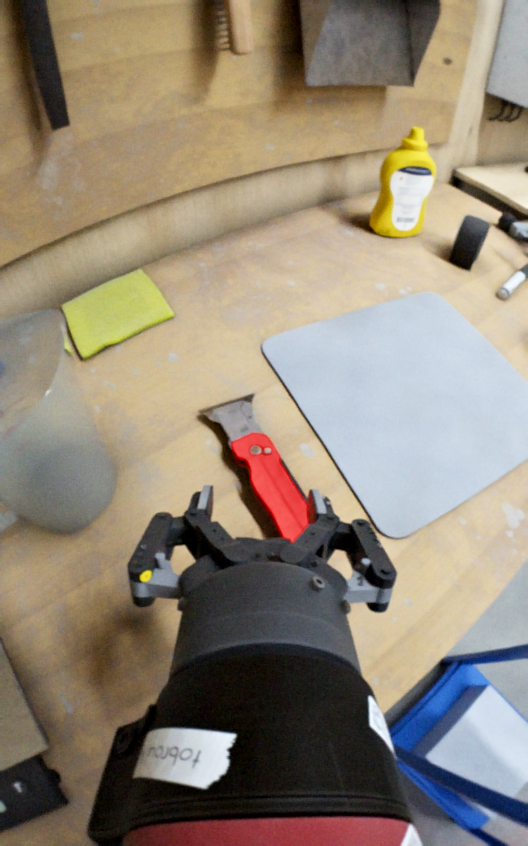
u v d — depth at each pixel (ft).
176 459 1.232
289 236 1.985
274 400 1.362
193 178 1.604
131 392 1.381
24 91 0.910
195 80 1.237
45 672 0.855
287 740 0.260
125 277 1.753
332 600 0.488
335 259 1.863
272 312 1.621
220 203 1.846
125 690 0.850
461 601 0.978
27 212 1.257
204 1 0.967
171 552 0.755
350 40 1.297
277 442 1.269
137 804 0.235
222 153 1.585
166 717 0.315
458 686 2.777
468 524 1.107
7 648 0.879
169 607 0.980
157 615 0.966
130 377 1.420
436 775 1.560
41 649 0.890
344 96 1.658
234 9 0.944
